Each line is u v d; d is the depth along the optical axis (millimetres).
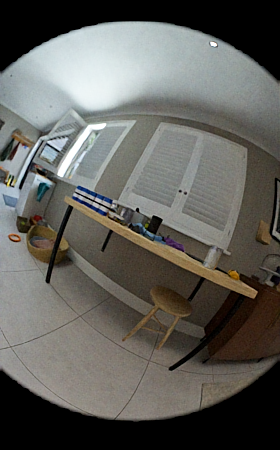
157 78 765
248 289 346
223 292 827
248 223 846
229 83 384
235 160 968
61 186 1738
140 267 1134
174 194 1146
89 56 423
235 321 472
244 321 387
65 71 640
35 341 271
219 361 378
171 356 516
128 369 353
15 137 2166
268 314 300
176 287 992
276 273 412
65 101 1475
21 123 2047
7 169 2501
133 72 740
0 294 350
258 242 776
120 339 609
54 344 335
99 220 649
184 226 1065
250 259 785
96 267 1289
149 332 774
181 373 329
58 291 797
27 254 945
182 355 528
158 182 1213
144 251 1147
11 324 247
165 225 1122
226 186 990
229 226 921
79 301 829
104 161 1508
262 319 313
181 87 786
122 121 1567
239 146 940
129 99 1285
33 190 1451
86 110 1763
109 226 623
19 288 534
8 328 206
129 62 571
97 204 753
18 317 331
